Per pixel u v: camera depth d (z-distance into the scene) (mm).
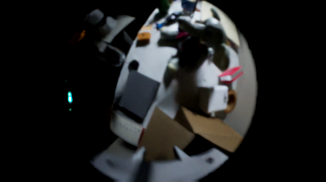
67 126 965
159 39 290
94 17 170
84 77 1307
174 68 239
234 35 169
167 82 295
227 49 88
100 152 1095
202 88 242
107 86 1207
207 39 122
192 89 280
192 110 257
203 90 233
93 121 1091
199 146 276
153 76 303
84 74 1378
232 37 178
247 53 133
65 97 1850
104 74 1211
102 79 1227
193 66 213
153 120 183
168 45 285
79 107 1319
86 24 856
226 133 104
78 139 917
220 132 110
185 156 58
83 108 1252
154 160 139
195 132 103
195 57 216
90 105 1370
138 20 1042
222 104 178
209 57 256
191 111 238
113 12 1156
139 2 1006
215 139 67
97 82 1262
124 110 326
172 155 111
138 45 307
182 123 177
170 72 251
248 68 143
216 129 125
